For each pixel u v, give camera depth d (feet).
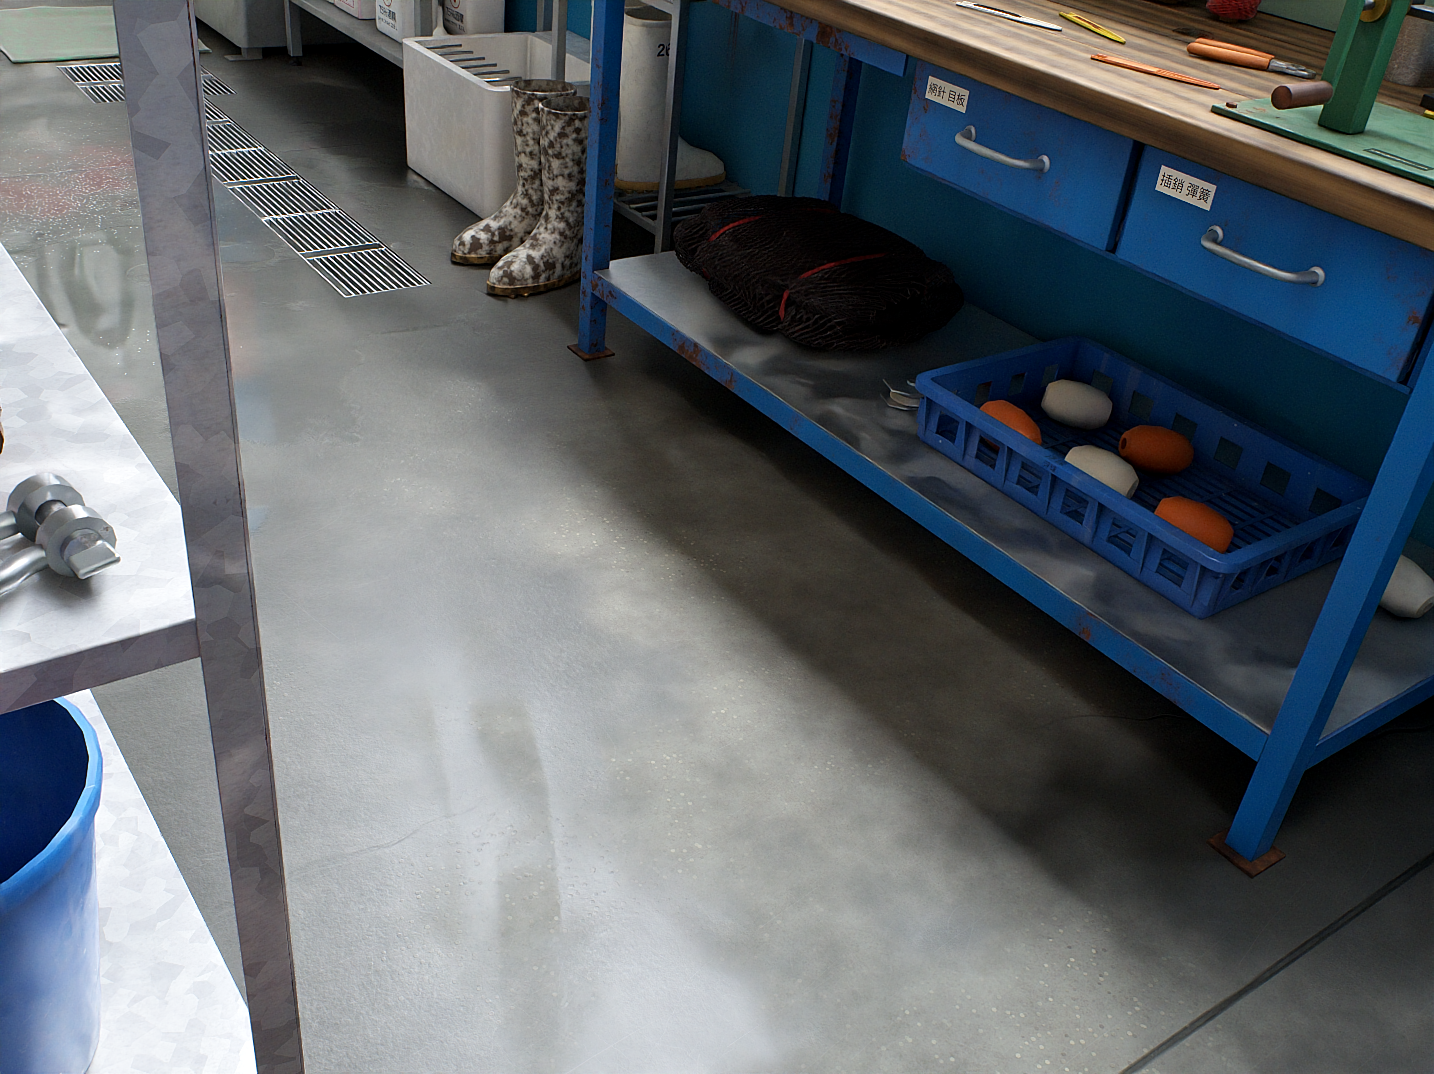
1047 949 4.994
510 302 9.471
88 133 11.582
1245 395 7.424
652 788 5.502
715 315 8.135
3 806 3.720
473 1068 4.334
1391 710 5.560
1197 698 5.469
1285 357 7.172
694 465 7.783
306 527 6.845
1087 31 5.886
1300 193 4.446
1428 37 5.482
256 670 2.759
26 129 11.508
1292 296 4.703
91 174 10.759
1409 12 4.563
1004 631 6.693
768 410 7.365
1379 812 5.830
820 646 6.434
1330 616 4.886
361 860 5.022
